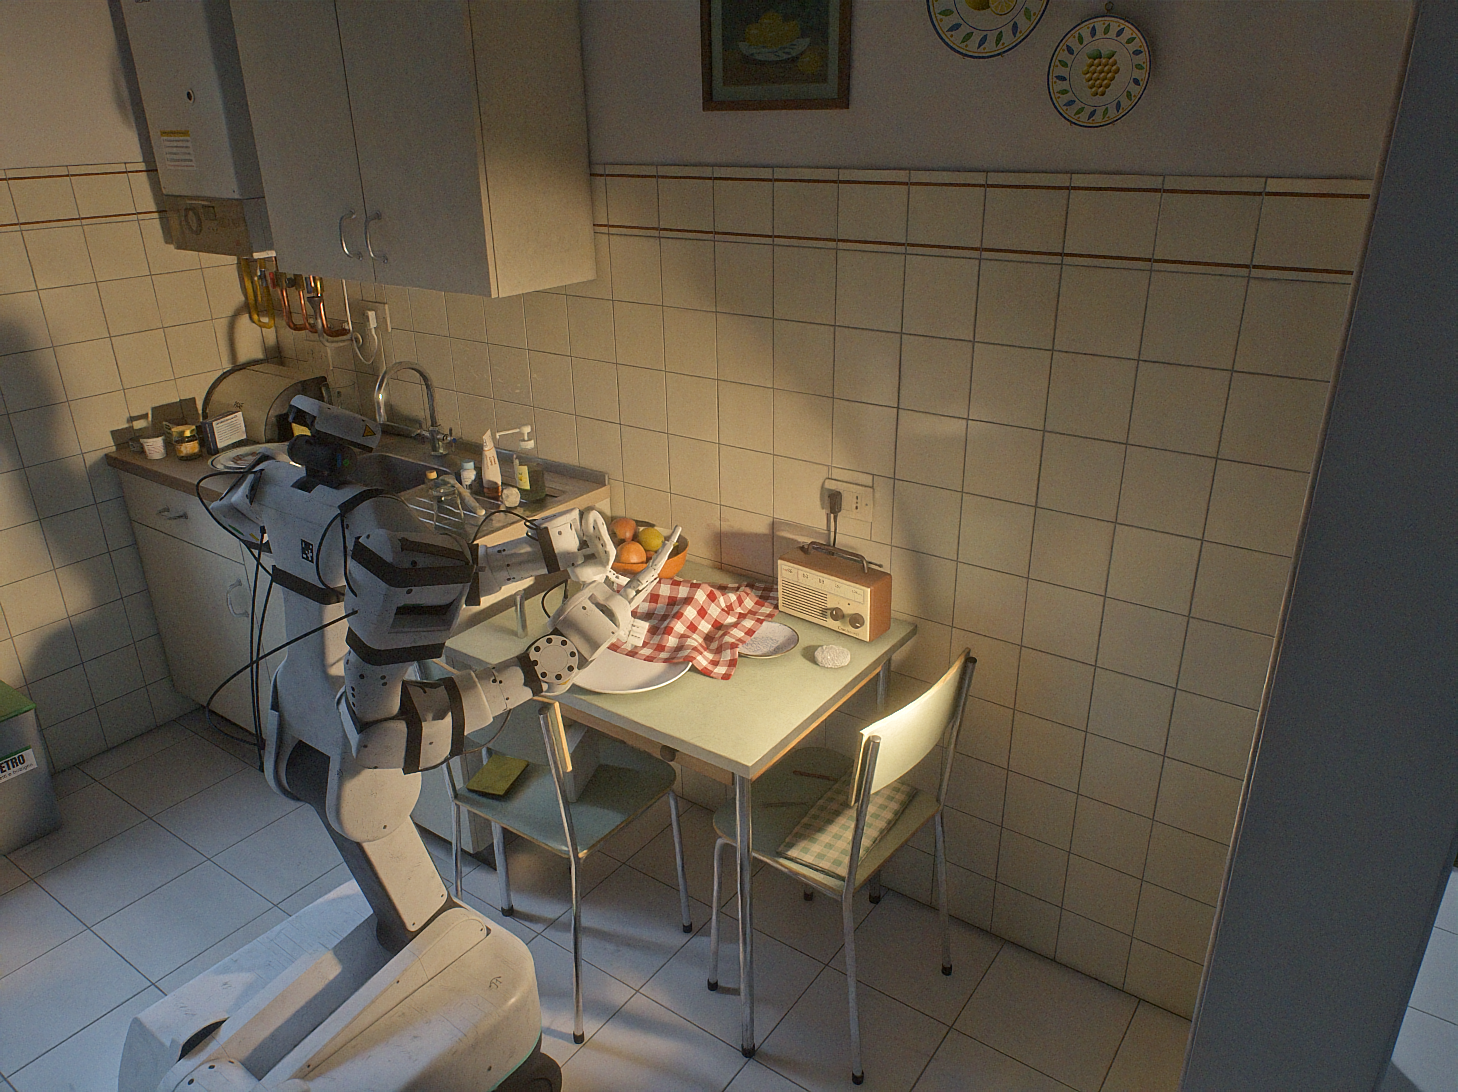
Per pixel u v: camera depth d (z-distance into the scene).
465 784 2.254
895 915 2.494
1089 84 1.713
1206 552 1.853
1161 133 1.680
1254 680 1.878
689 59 2.144
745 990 2.057
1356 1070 0.820
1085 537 1.976
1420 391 0.646
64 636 3.028
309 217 2.512
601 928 2.472
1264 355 1.693
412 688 1.607
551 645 1.652
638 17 2.182
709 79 2.116
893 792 2.177
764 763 1.826
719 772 1.901
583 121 2.332
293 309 3.256
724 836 2.084
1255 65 1.576
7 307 2.730
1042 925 2.340
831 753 2.337
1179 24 1.616
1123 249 1.766
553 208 2.316
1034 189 1.819
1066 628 2.062
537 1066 1.913
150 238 2.981
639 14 2.178
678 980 2.320
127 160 2.894
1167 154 1.685
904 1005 2.245
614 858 2.703
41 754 2.762
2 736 2.668
